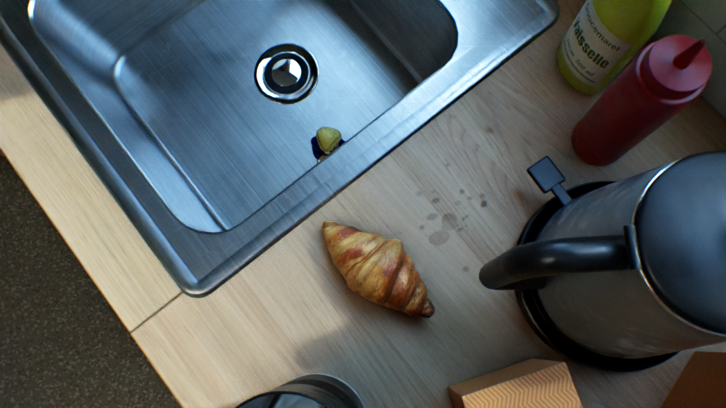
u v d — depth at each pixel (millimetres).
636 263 369
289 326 582
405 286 554
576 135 595
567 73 612
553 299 514
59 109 631
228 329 583
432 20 683
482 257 590
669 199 373
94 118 629
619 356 514
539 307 555
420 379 568
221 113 811
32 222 1552
